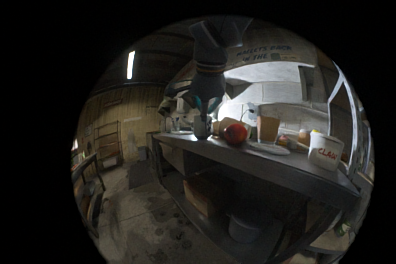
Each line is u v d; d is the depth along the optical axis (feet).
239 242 1.822
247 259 1.345
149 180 5.019
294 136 1.440
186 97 3.562
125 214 2.198
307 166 0.463
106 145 4.140
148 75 4.183
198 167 1.724
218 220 2.504
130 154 7.437
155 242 1.784
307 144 1.122
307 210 1.464
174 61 3.692
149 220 2.510
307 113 1.415
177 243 2.030
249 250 1.579
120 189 3.422
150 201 3.458
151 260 1.112
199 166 1.734
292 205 2.159
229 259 1.743
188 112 4.673
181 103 4.249
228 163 0.778
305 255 0.915
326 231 0.655
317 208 1.419
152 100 7.310
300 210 1.968
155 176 5.631
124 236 1.303
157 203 3.469
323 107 1.022
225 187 2.758
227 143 0.970
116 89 2.777
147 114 7.609
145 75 3.936
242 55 1.751
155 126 8.929
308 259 0.740
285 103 1.725
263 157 0.566
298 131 1.737
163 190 4.423
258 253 1.464
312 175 0.369
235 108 2.757
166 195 4.106
